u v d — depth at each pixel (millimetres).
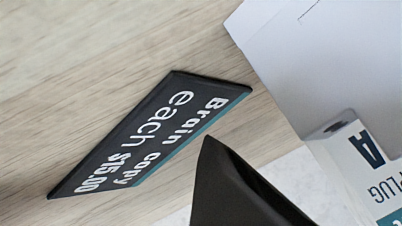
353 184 217
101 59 93
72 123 113
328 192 304
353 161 222
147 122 130
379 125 75
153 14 87
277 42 92
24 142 110
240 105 166
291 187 310
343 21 81
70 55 86
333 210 297
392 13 74
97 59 92
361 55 78
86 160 136
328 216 296
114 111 118
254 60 96
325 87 83
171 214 316
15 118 97
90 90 102
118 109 119
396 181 212
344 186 231
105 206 205
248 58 97
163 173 202
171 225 312
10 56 78
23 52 79
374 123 76
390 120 74
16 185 132
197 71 121
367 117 77
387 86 74
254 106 176
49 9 72
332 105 82
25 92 90
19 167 121
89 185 157
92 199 184
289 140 277
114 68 99
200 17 97
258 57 95
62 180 144
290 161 319
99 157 137
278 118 213
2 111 92
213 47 113
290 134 262
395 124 73
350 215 294
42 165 128
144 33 92
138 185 200
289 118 88
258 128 212
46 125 107
